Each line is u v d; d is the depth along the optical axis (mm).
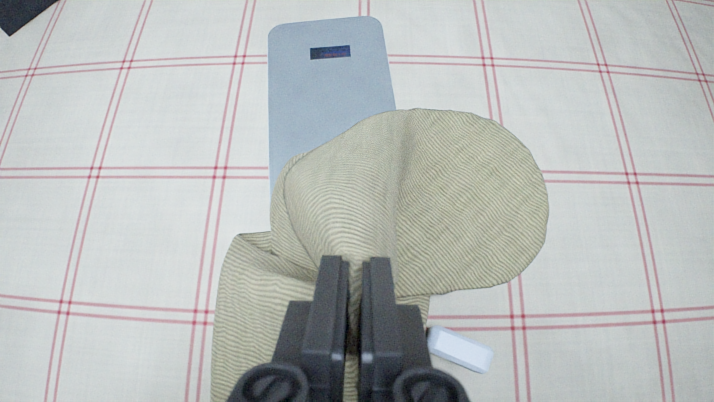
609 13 261
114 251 204
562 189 214
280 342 80
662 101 235
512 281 197
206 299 195
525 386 180
